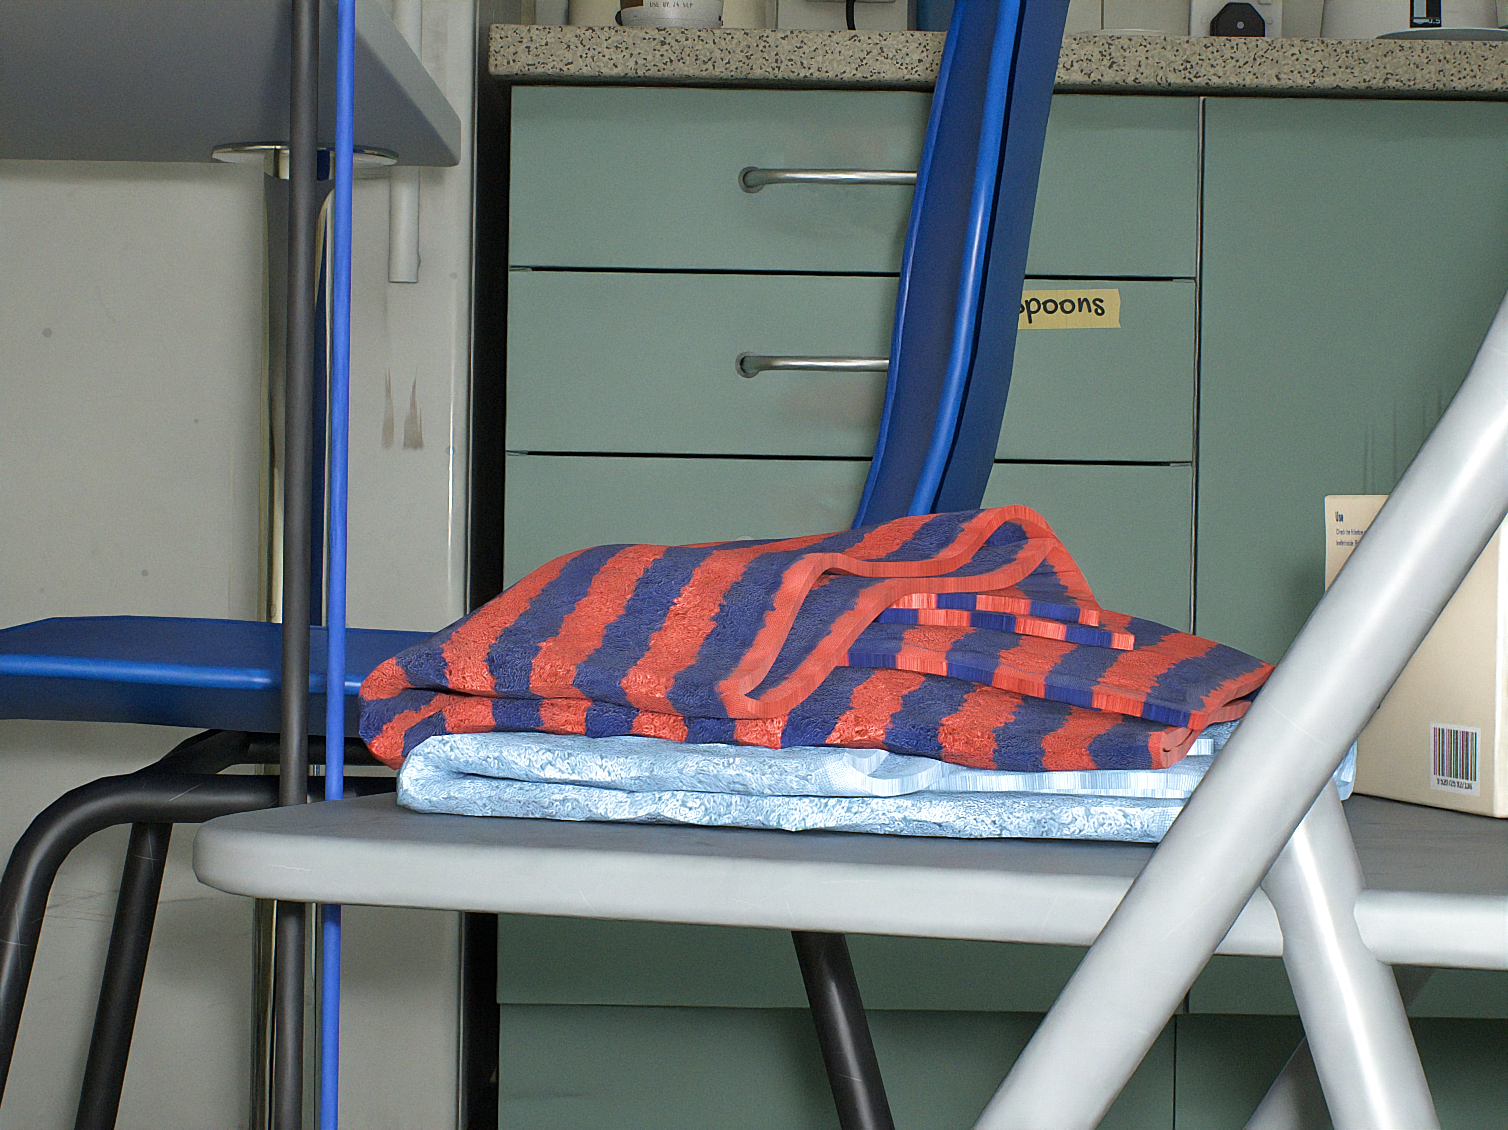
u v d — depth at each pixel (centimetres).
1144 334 285.0
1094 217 284.9
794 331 284.9
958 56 166.2
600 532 285.0
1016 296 137.9
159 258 279.7
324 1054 103.8
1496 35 288.0
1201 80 281.3
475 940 299.4
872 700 92.0
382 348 279.8
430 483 279.9
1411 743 100.6
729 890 81.5
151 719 137.7
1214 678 96.2
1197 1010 285.5
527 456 285.0
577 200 284.8
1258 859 75.3
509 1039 291.9
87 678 126.5
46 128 167.7
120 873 280.2
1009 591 102.9
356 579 280.0
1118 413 285.1
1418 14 311.8
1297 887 76.7
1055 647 96.0
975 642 94.7
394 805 94.8
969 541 105.5
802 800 88.3
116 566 279.9
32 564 279.9
